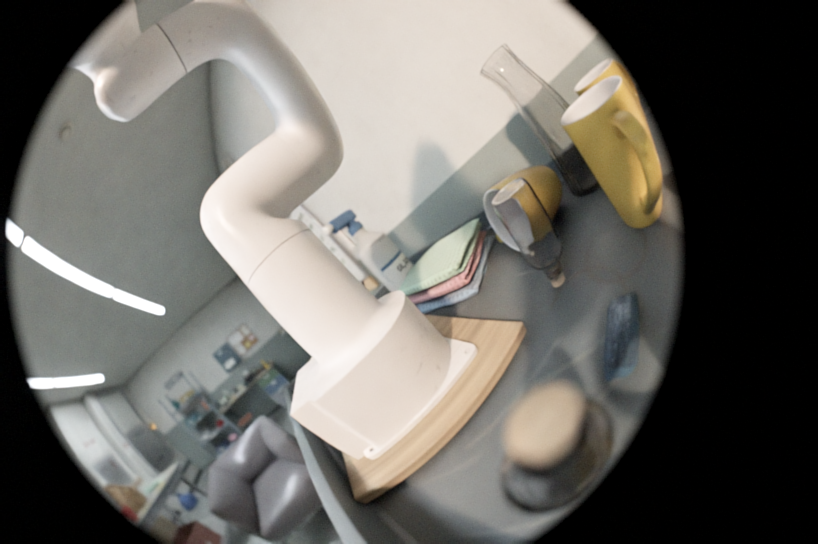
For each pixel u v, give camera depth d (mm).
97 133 373
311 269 162
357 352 148
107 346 1320
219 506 353
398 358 137
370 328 160
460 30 179
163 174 1037
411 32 237
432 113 354
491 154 325
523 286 171
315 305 156
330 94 473
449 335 198
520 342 120
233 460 836
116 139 520
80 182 425
